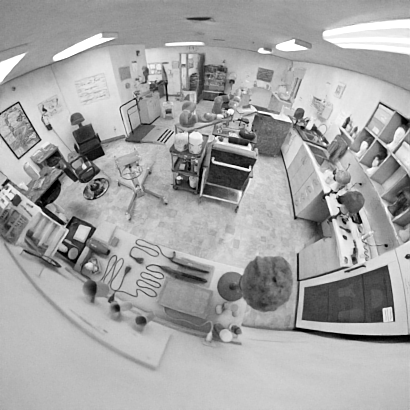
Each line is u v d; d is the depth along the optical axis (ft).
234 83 14.703
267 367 0.937
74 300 1.326
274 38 3.971
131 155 6.390
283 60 11.319
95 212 7.369
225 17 2.619
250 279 1.411
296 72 10.012
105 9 1.523
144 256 3.259
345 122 4.502
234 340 1.929
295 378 0.603
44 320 0.653
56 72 5.994
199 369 0.865
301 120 8.754
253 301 1.273
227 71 15.128
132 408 0.271
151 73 17.989
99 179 8.793
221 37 6.434
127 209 7.094
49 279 1.423
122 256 3.242
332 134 5.924
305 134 7.404
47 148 7.533
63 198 8.025
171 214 7.271
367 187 3.400
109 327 1.130
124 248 3.371
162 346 1.149
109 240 3.452
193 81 21.689
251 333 2.893
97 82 7.803
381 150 2.532
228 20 2.876
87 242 3.158
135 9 1.889
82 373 0.385
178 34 5.966
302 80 9.290
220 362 1.073
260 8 1.552
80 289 1.877
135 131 12.266
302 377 0.589
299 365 0.868
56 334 0.597
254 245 6.125
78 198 8.001
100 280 2.830
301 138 7.122
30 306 0.681
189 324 2.328
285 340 2.199
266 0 1.148
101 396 0.282
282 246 5.969
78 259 3.118
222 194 7.990
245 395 0.475
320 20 1.069
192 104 6.985
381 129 2.207
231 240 6.344
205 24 3.667
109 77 7.900
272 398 0.392
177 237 6.516
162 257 3.248
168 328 2.028
